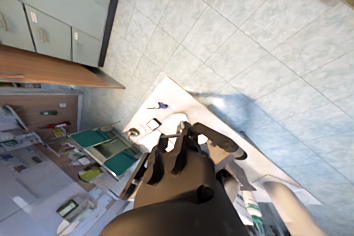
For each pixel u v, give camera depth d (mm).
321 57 617
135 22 976
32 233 1689
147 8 879
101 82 1198
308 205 1125
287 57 674
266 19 636
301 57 649
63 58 1040
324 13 545
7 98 1336
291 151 937
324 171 901
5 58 720
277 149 981
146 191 65
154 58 1067
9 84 2534
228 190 275
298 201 305
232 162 400
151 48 1030
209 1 703
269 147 1004
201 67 920
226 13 696
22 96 1422
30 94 1458
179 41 895
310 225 246
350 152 767
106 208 2409
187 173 56
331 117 721
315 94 701
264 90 808
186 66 971
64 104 1954
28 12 693
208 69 904
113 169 1214
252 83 819
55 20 794
